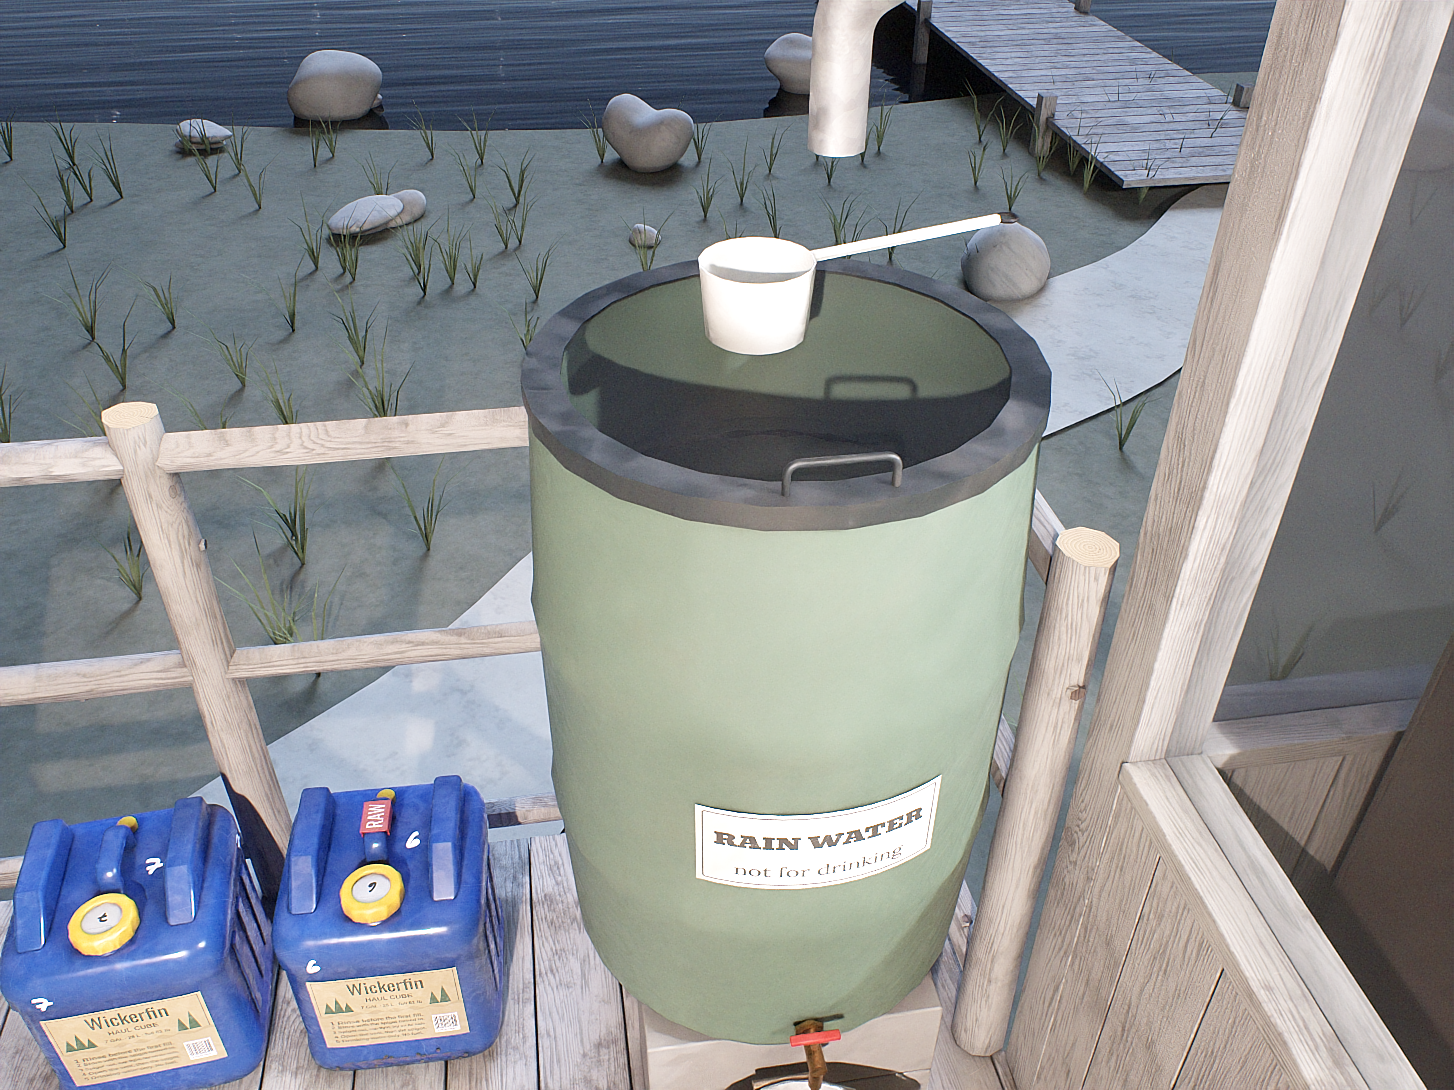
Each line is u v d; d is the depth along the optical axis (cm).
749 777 123.3
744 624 112.4
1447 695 129.3
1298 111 95.5
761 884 132.7
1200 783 133.7
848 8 110.3
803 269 129.3
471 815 183.9
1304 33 93.9
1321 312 104.5
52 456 157.2
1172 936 129.4
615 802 135.2
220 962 169.7
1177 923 128.0
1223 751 137.6
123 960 163.8
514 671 348.2
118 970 163.4
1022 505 120.1
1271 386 108.3
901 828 131.8
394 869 171.6
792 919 136.7
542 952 202.9
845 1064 166.0
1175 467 119.6
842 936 140.4
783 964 142.3
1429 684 131.9
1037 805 153.6
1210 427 112.5
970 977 179.0
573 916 208.7
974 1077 185.1
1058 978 162.8
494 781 314.2
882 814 128.8
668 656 117.3
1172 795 132.3
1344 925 150.8
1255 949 116.6
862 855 131.8
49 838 173.4
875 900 138.2
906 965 152.9
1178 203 645.7
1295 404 110.0
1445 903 132.5
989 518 114.5
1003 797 158.7
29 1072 185.7
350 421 162.3
